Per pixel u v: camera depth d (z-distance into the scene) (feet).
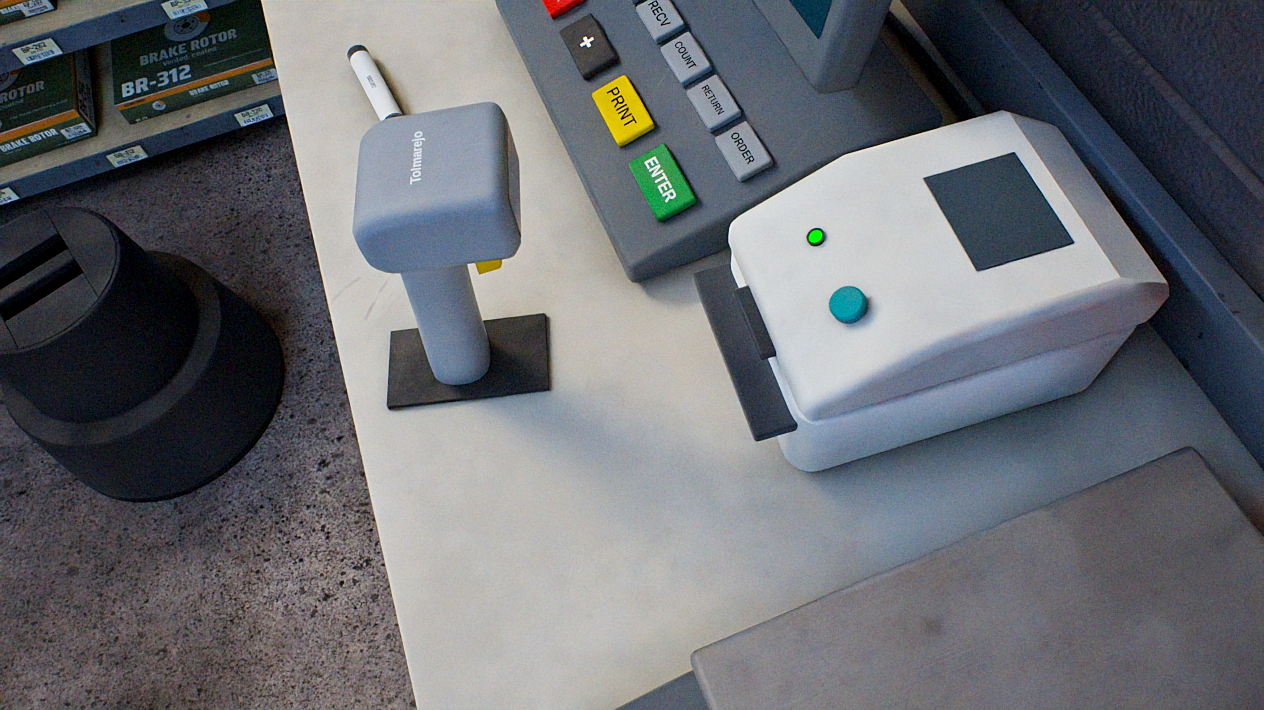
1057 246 1.400
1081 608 1.334
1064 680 1.289
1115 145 1.762
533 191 2.097
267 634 4.707
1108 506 1.403
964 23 2.042
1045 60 1.886
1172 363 1.740
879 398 1.445
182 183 6.319
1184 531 1.374
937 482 1.670
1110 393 1.723
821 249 1.495
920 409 1.539
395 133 1.374
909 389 1.448
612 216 1.936
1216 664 1.281
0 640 4.825
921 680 1.307
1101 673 1.289
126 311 4.368
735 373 1.575
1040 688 1.287
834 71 1.579
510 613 1.626
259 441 5.264
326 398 5.365
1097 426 1.693
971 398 1.563
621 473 1.737
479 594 1.649
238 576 4.877
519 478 1.752
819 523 1.653
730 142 1.884
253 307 5.737
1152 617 1.319
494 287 1.976
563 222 2.045
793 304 1.488
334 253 2.064
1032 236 1.413
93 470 4.818
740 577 1.619
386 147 1.363
